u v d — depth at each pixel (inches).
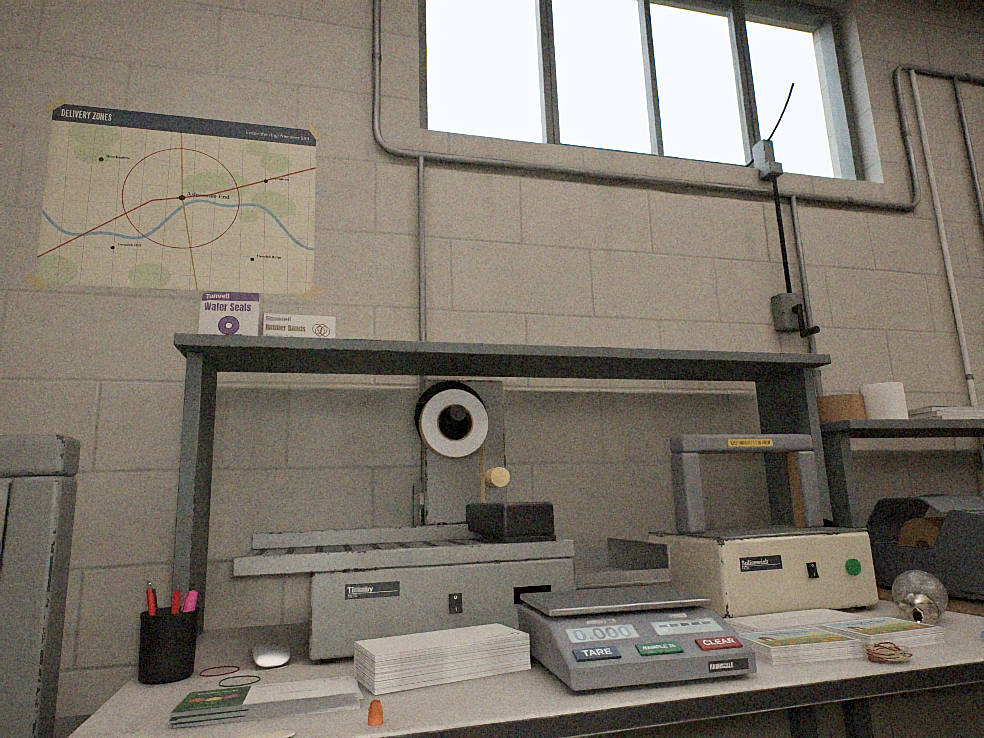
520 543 44.54
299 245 62.99
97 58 61.69
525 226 69.93
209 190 61.79
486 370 60.42
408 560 42.36
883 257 82.38
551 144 72.95
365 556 41.71
